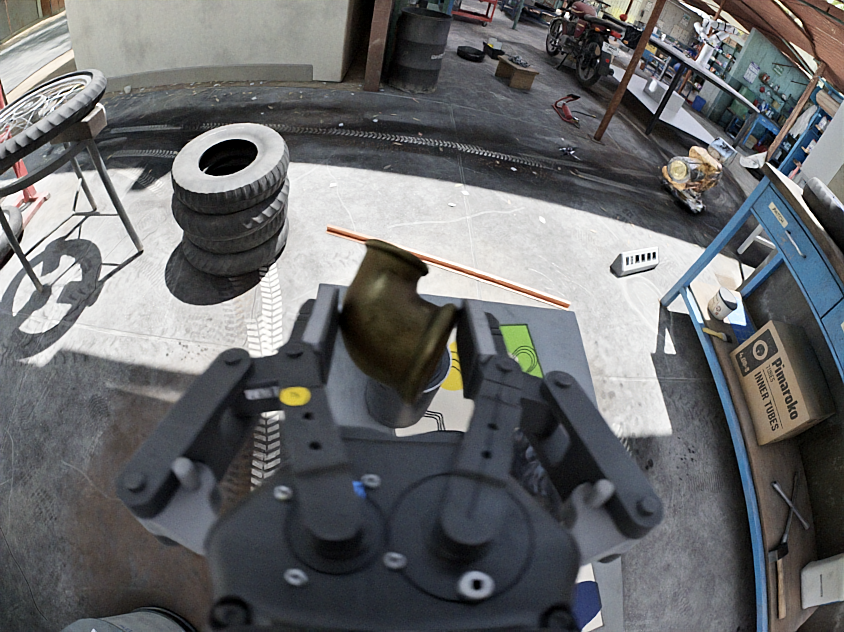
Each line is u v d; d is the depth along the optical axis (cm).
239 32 192.4
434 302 56.7
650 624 76.2
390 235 149.3
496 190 181.5
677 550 91.6
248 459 92.3
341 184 163.6
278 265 131.4
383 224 152.4
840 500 73.2
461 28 413.9
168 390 97.7
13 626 37.4
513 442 8.6
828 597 48.2
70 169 146.6
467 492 7.1
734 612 75.6
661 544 92.9
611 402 122.1
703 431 120.6
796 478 90.4
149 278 118.1
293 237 140.4
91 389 90.7
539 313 59.1
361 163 175.6
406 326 14.2
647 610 79.2
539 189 190.6
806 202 83.8
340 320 15.5
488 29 445.5
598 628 32.1
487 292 140.8
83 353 96.3
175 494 7.4
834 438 86.3
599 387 124.8
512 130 229.2
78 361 94.3
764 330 105.3
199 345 108.1
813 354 98.6
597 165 226.9
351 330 14.7
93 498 73.2
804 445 102.5
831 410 82.9
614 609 33.8
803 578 64.3
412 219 157.2
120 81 200.5
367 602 5.7
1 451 68.1
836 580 48.6
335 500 6.7
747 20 411.1
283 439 97.6
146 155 159.0
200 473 8.0
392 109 217.0
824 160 122.8
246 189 99.9
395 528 7.1
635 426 117.8
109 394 91.7
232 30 190.2
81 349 96.8
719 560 89.0
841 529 66.9
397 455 8.7
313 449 8.2
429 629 5.3
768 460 96.1
